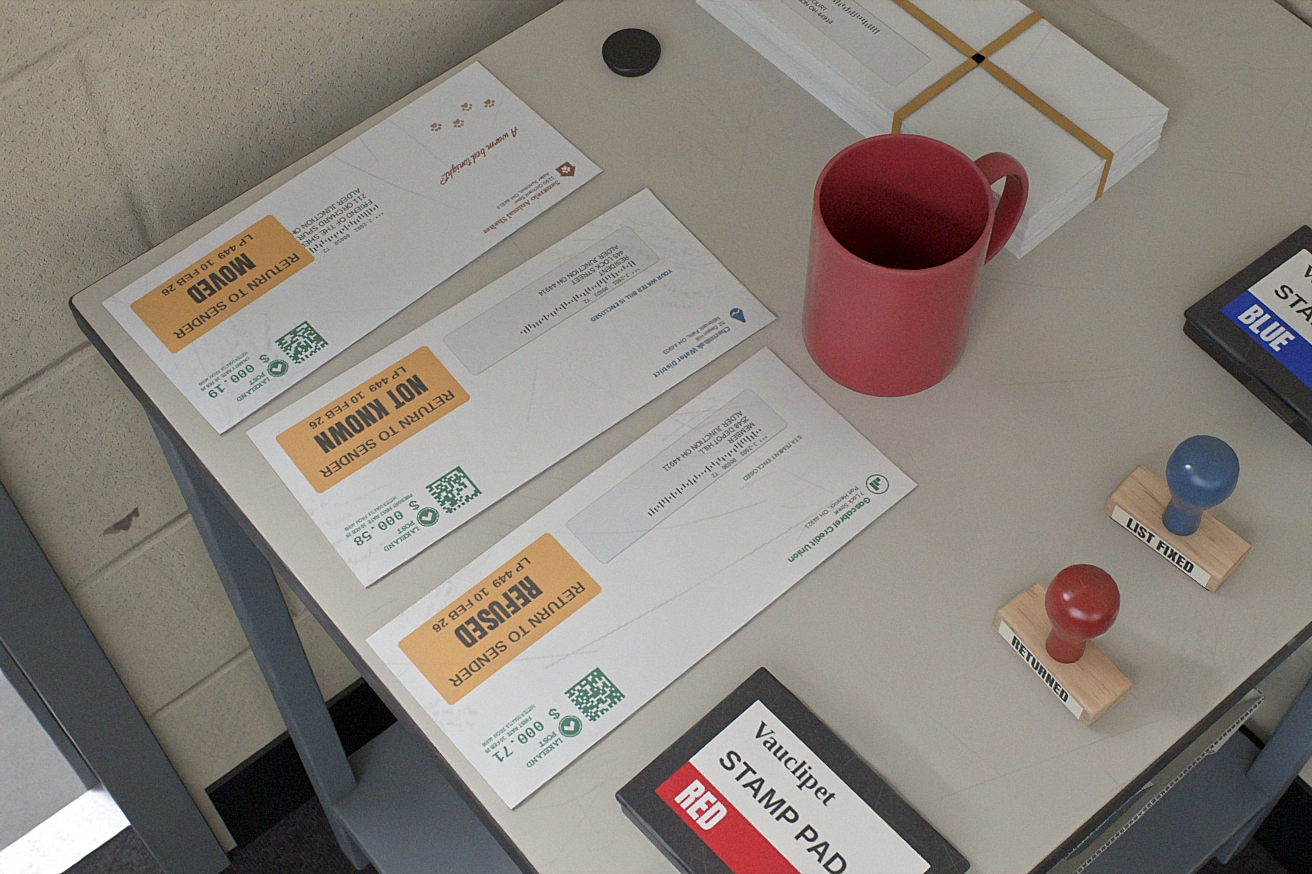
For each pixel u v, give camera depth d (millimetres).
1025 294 919
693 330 910
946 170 854
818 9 980
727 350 903
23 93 898
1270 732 1488
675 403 889
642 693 808
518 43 1015
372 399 892
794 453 871
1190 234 937
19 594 1144
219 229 948
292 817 1625
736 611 828
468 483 866
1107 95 944
